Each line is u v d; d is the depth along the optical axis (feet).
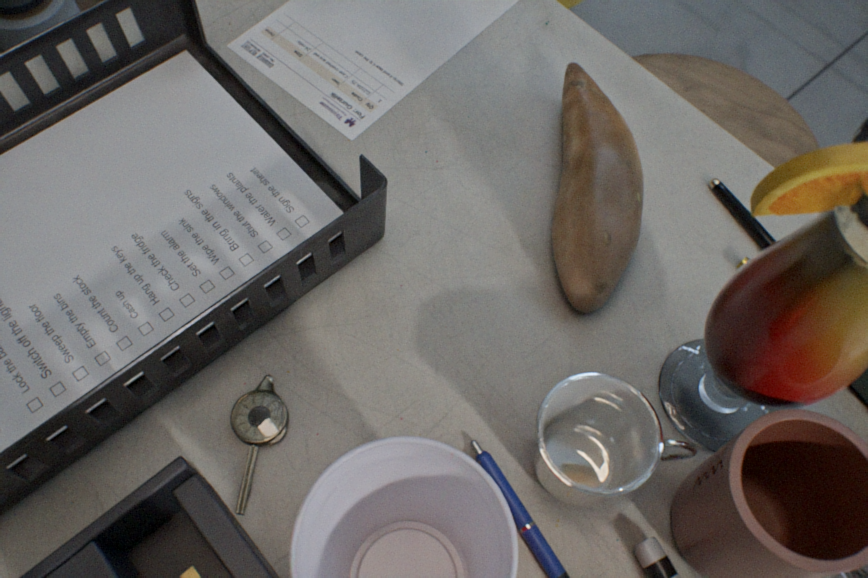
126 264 1.670
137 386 1.559
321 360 1.605
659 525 1.461
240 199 1.752
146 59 1.955
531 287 1.691
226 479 1.489
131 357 1.572
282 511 1.463
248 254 1.686
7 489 1.386
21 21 3.320
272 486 1.484
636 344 1.632
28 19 3.326
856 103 5.182
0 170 1.779
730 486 1.152
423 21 2.051
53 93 1.847
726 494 1.167
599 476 1.491
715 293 1.691
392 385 1.582
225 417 1.546
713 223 1.774
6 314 1.612
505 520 1.090
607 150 1.649
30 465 1.483
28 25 3.310
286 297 1.605
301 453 1.514
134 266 1.668
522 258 1.724
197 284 1.651
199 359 1.536
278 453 1.514
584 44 2.023
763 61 5.343
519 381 1.590
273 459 1.508
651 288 1.694
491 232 1.754
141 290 1.642
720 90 3.065
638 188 1.638
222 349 1.576
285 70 1.965
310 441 1.526
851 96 5.209
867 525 1.164
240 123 1.851
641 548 1.400
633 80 1.969
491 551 1.172
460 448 1.524
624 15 5.525
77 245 1.690
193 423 1.539
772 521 1.443
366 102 1.921
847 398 1.584
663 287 1.696
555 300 1.677
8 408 1.519
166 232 1.709
